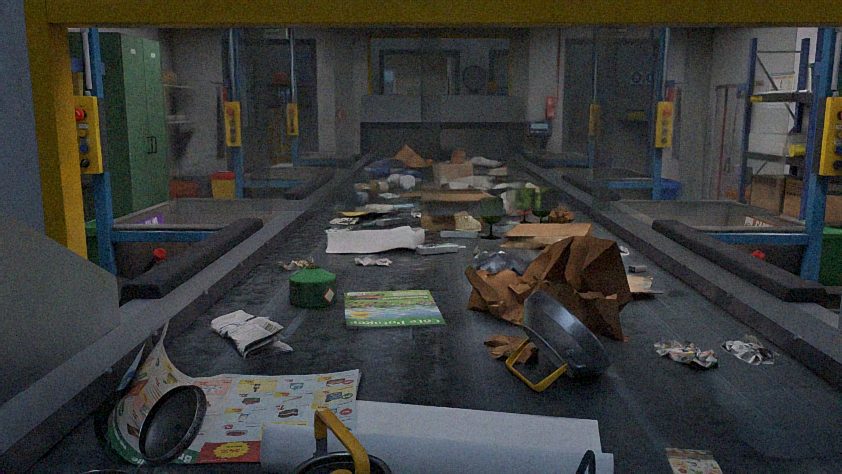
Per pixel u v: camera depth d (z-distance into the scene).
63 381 1.029
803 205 4.735
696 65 7.452
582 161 5.334
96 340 1.153
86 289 1.118
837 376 1.152
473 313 1.558
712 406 1.072
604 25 1.224
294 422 1.010
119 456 0.905
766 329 1.397
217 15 1.196
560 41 7.431
